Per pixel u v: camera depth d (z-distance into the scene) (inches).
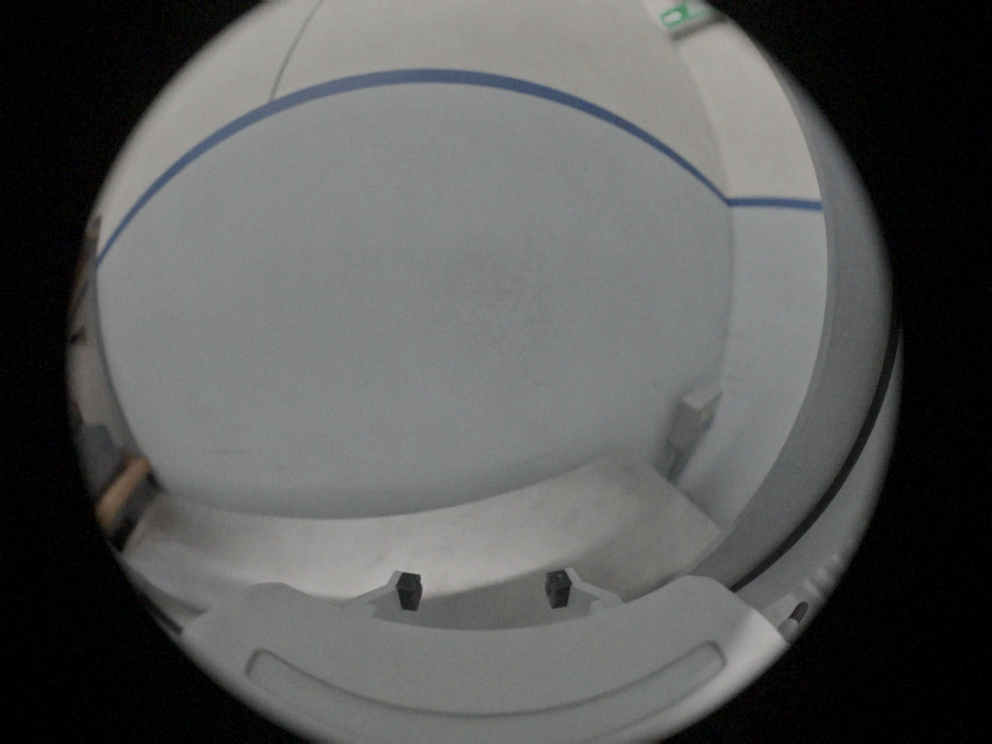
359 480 13.17
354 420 11.88
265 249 7.70
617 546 8.83
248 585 4.31
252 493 10.95
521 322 12.84
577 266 12.70
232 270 7.22
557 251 12.09
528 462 16.53
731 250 18.06
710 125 11.09
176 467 7.40
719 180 14.23
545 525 11.19
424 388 12.48
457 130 8.46
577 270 12.78
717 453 23.43
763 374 16.24
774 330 14.05
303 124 5.75
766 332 15.35
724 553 2.65
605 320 14.47
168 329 5.77
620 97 8.96
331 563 8.08
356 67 4.93
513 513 12.30
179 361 6.71
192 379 7.47
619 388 16.96
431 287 10.97
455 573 8.67
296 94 4.48
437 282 10.97
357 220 8.90
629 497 11.78
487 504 13.12
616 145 10.55
